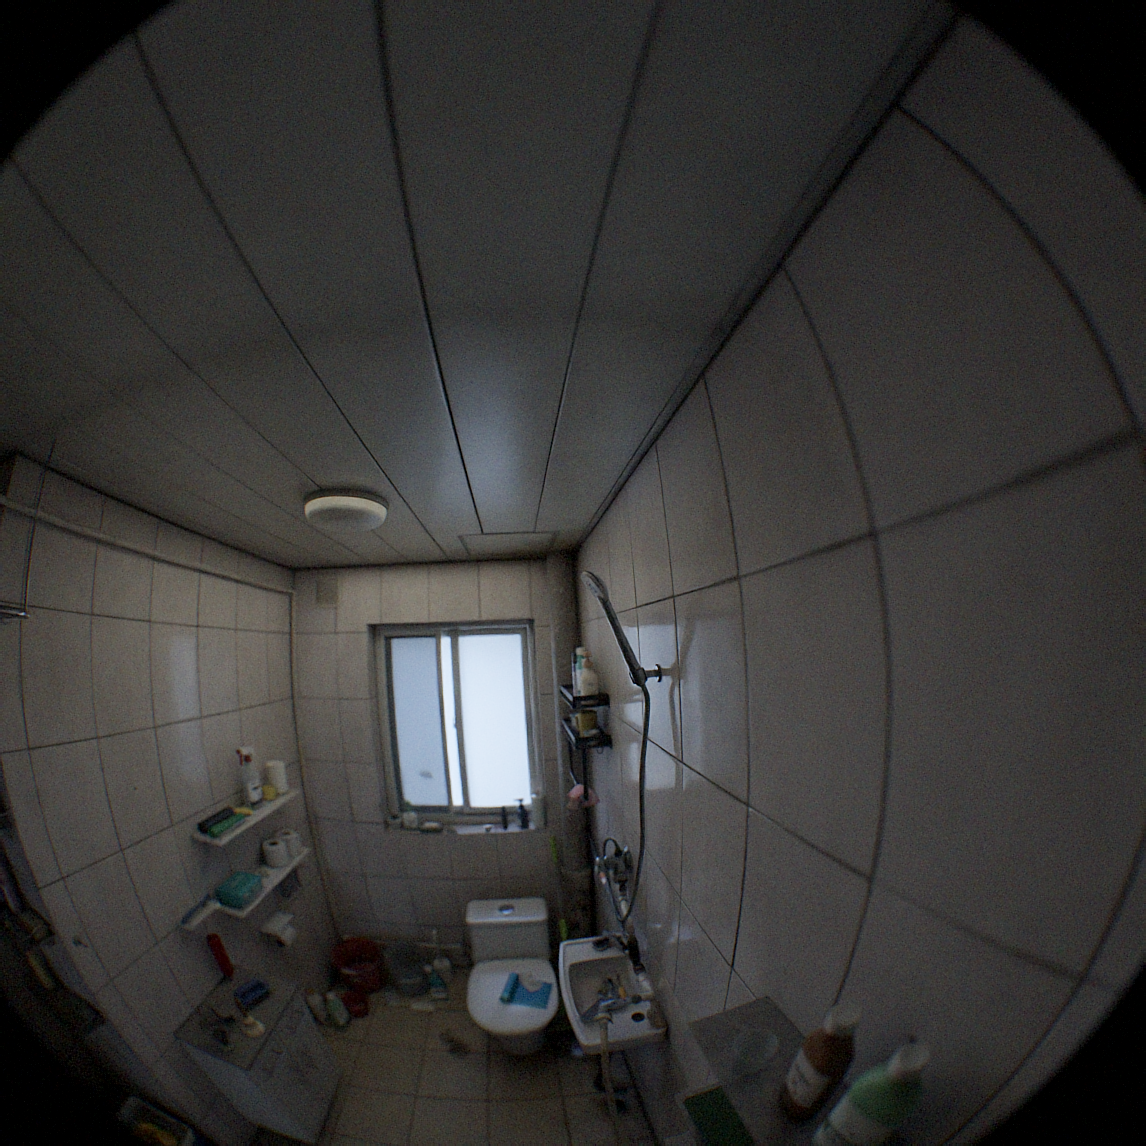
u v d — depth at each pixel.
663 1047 0.637
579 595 1.919
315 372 0.515
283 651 1.736
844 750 0.326
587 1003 0.831
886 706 0.278
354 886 1.660
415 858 1.738
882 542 0.287
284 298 0.350
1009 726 0.153
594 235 0.340
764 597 0.482
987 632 0.181
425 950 1.636
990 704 0.172
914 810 0.225
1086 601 0.101
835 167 0.199
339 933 1.550
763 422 0.452
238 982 0.651
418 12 0.074
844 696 0.335
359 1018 1.080
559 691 1.821
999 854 0.129
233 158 0.148
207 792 0.990
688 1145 0.221
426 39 0.102
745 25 0.079
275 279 0.316
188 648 1.040
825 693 0.364
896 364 0.237
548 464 0.959
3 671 0.282
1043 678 0.131
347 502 0.980
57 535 0.483
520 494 1.152
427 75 0.138
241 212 0.211
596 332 0.506
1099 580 0.091
